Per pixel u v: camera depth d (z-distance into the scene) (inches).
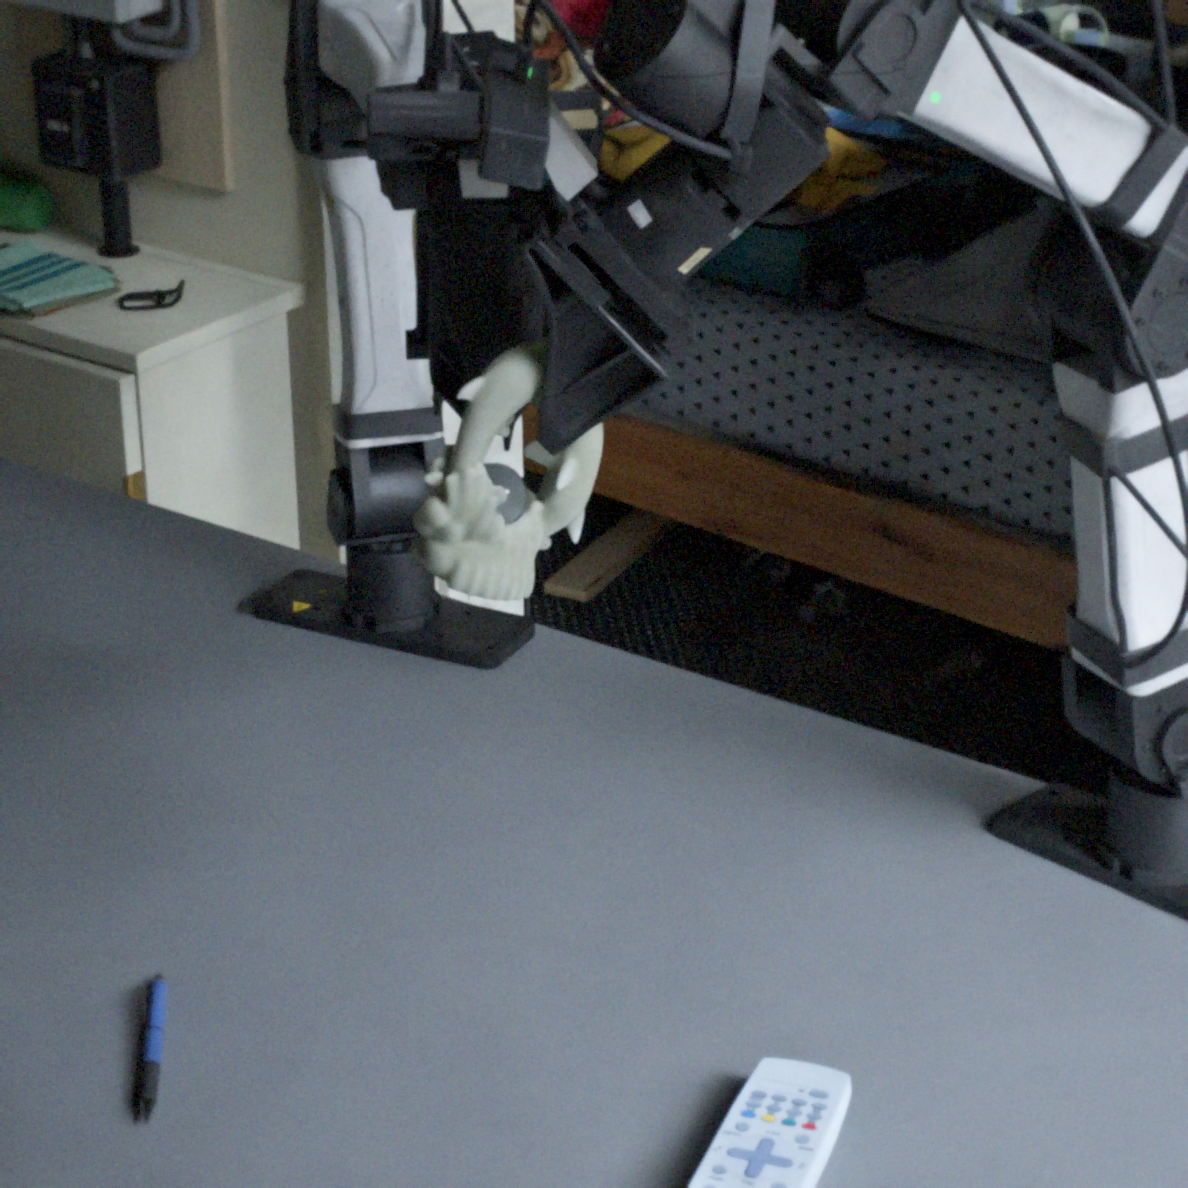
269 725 76.31
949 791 72.87
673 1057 62.49
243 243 104.35
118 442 98.41
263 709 77.12
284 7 99.16
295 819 71.85
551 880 69.14
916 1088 61.40
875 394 141.69
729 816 71.82
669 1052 62.66
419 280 62.14
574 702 77.35
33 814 72.17
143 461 99.20
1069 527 136.44
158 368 98.54
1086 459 62.88
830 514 143.81
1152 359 60.68
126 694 77.96
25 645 80.67
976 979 65.15
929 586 141.10
